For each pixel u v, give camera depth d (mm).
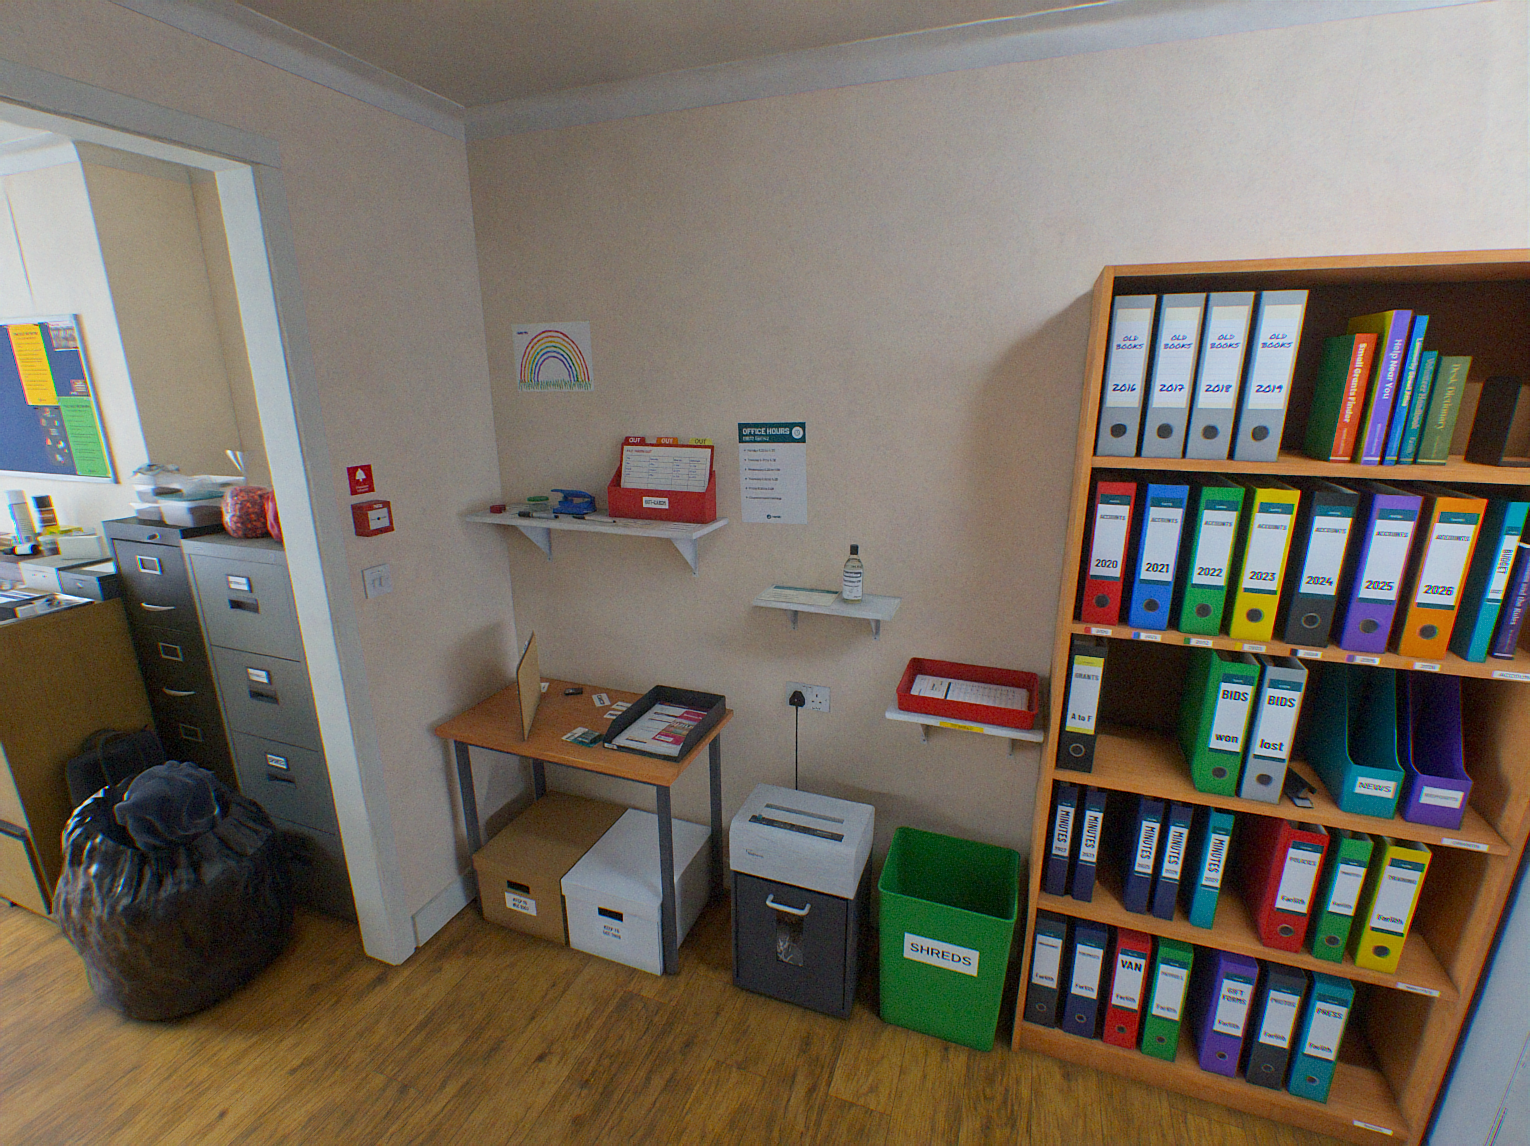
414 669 2190
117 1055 1915
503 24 1589
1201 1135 1710
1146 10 1500
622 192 2046
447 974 2190
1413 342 1278
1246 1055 1755
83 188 2334
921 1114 1768
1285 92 1482
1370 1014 1847
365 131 1861
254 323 1723
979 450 1886
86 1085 1831
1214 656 1570
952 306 1818
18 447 2838
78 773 2254
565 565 2462
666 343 2119
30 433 2783
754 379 2052
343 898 2383
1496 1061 1429
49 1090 1816
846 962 1965
